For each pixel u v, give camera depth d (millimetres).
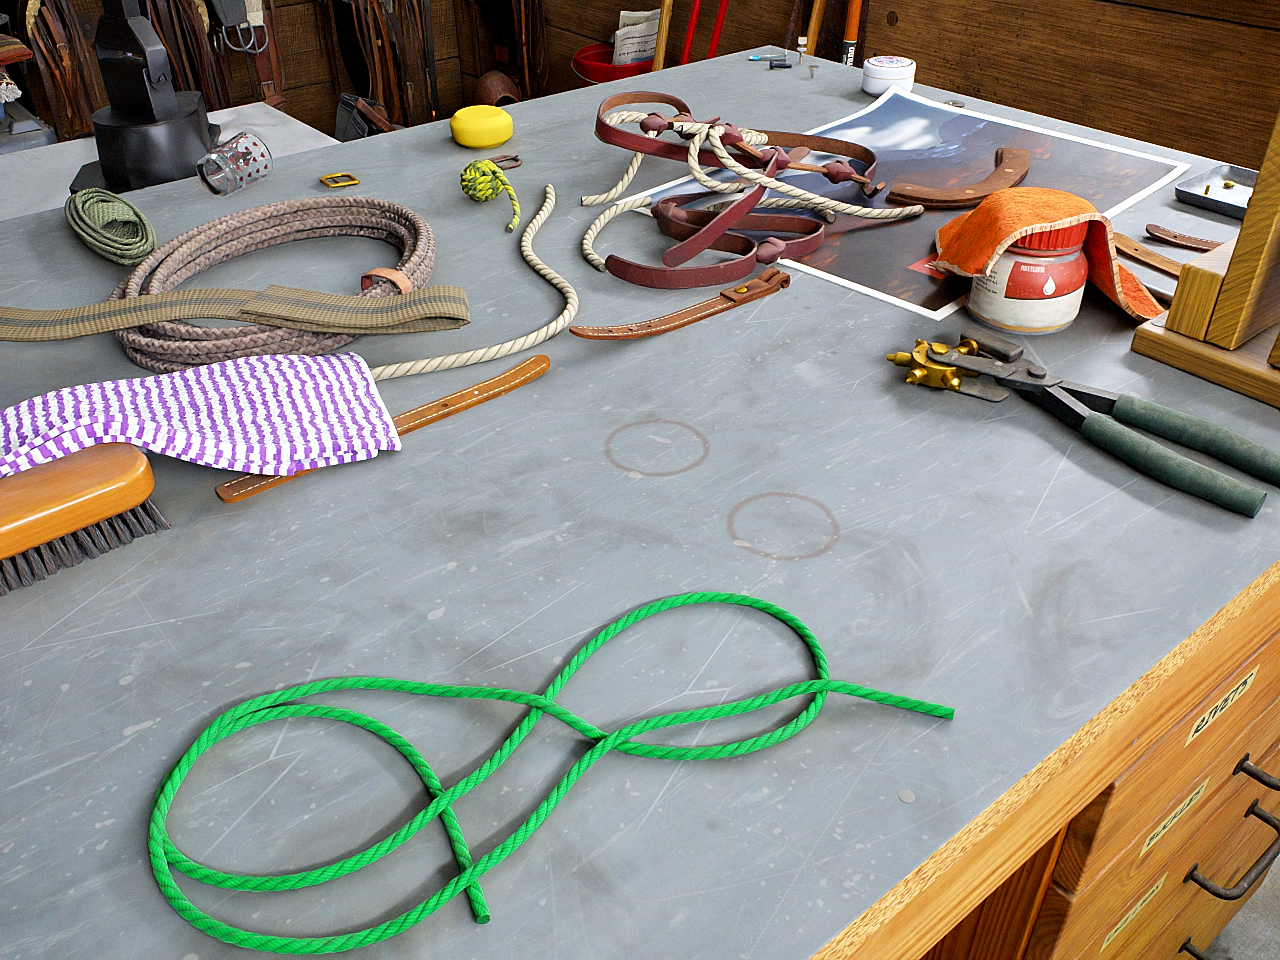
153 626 548
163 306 771
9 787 466
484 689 499
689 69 1418
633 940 403
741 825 444
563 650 530
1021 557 584
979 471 651
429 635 540
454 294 778
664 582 571
